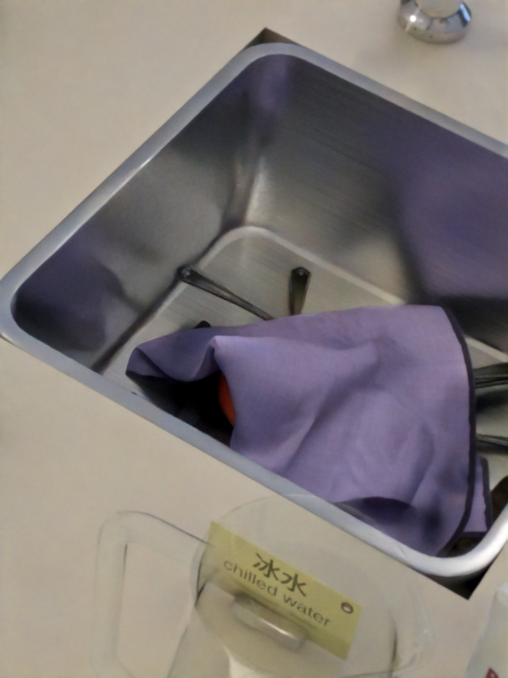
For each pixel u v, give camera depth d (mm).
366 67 1362
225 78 1334
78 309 1285
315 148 1406
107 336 1357
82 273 1261
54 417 1116
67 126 1283
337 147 1393
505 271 1379
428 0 1376
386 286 1452
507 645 853
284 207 1459
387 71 1362
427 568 1077
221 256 1461
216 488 1097
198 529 1076
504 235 1359
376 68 1363
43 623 1022
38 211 1226
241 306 1394
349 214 1427
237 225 1477
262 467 1110
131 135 1285
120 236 1289
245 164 1431
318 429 1311
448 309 1420
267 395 1272
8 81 1305
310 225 1456
